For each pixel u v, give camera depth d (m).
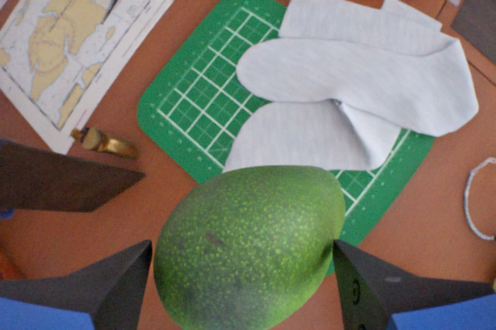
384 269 0.098
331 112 0.295
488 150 0.247
